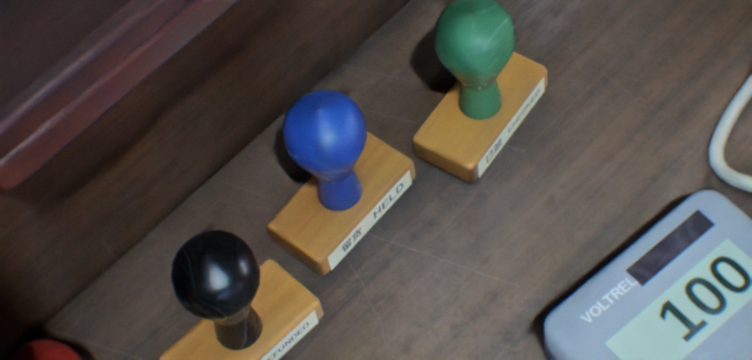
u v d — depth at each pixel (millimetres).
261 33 493
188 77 476
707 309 455
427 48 544
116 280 505
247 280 432
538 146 516
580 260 489
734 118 508
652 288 460
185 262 432
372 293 491
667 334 451
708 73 524
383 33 551
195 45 468
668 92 522
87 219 479
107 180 475
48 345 423
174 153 495
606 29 540
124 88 349
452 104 511
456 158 499
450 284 490
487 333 478
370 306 489
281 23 498
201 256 430
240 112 511
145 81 460
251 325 463
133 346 490
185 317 494
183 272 431
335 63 541
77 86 335
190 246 435
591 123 518
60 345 424
